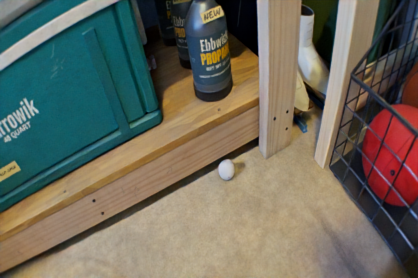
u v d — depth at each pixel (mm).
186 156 554
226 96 571
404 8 582
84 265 531
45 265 542
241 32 772
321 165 569
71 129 459
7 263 487
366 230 451
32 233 477
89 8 357
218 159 661
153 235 555
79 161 505
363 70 407
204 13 451
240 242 507
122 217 601
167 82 658
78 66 403
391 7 516
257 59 648
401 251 384
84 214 516
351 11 338
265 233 507
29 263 551
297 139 649
